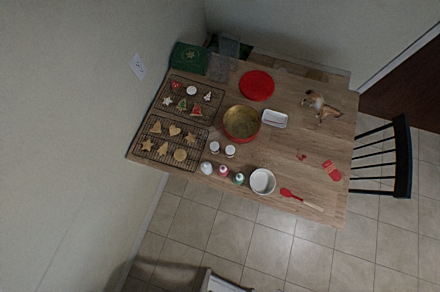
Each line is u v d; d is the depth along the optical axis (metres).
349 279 1.400
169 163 0.893
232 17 1.313
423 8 0.938
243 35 1.424
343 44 1.243
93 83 0.626
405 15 0.988
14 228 0.521
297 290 1.373
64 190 0.643
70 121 0.587
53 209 0.624
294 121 0.971
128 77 0.780
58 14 0.468
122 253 1.225
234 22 1.344
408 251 1.463
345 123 0.972
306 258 1.438
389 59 1.240
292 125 0.964
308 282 1.390
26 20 0.413
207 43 1.485
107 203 0.903
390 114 1.830
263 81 1.025
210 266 1.412
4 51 0.394
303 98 1.014
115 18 0.633
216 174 0.881
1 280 0.530
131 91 0.826
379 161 1.683
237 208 1.542
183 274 1.393
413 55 2.057
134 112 0.893
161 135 0.936
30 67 0.446
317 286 1.383
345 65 1.389
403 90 1.917
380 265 1.432
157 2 0.814
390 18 1.022
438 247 1.475
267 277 1.396
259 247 1.456
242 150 0.919
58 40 0.486
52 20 0.460
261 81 1.025
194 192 1.576
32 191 0.538
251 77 1.032
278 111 0.987
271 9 1.177
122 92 0.773
